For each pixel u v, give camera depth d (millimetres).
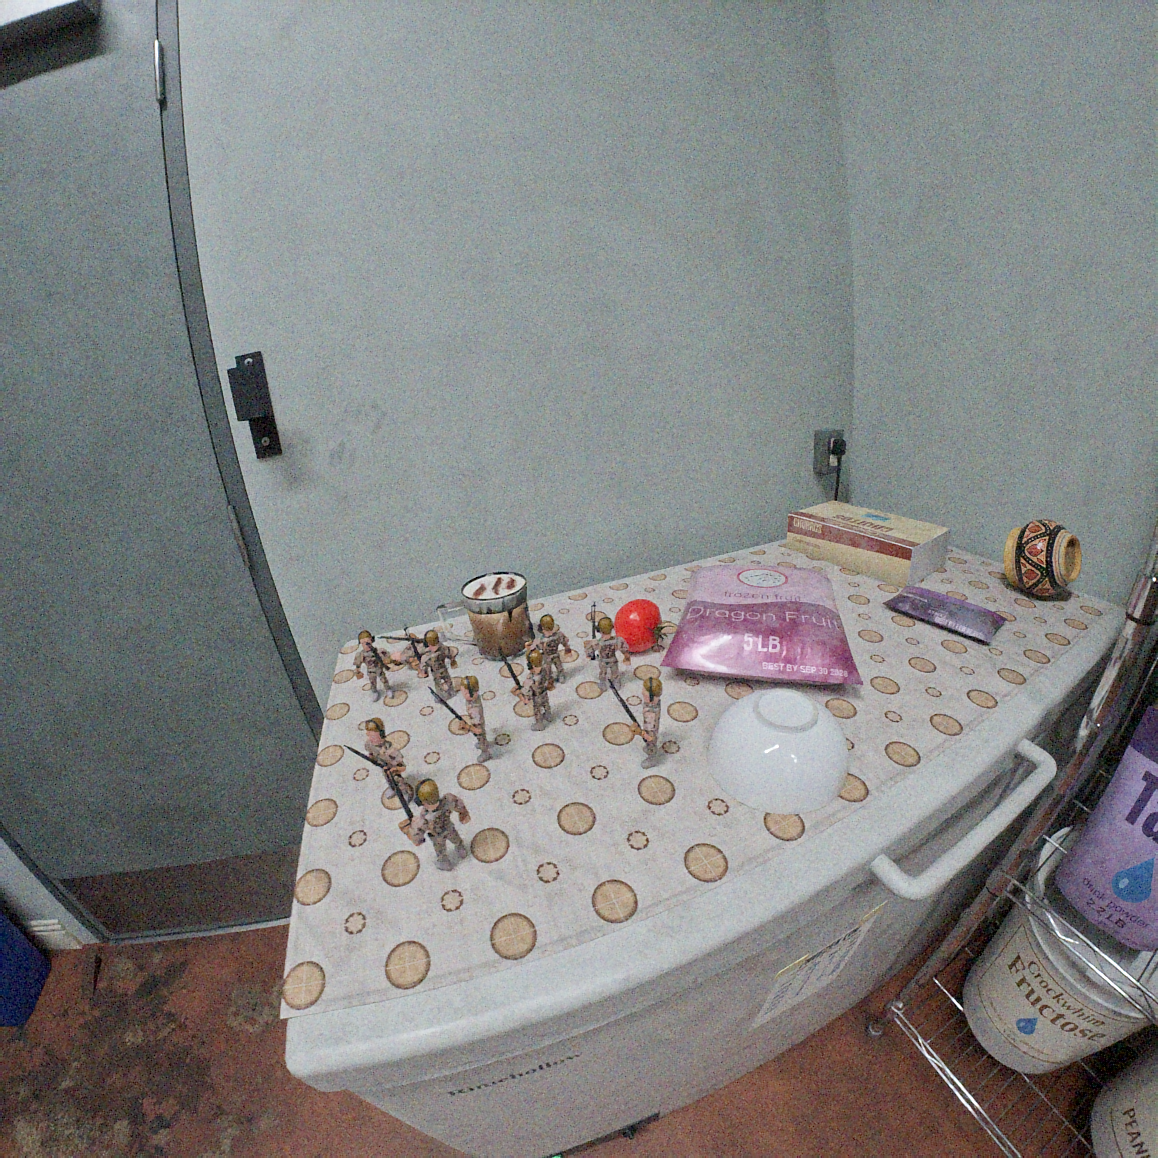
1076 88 353
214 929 965
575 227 717
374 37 509
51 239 459
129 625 692
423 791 309
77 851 773
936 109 573
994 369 670
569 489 874
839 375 982
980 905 439
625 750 458
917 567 681
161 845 840
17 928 759
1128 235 384
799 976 400
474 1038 227
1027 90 418
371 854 360
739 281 835
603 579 960
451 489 808
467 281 700
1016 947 444
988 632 507
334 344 671
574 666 614
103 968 799
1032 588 569
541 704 490
